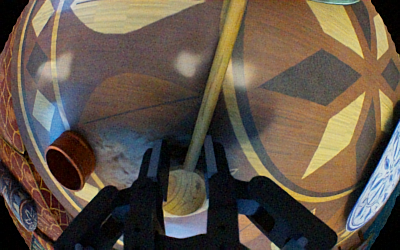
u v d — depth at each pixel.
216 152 0.120
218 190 0.088
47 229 0.526
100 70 0.120
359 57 0.103
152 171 0.103
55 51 0.111
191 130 0.136
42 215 0.455
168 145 0.142
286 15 0.100
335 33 0.099
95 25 0.105
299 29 0.103
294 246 0.058
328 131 0.133
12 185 0.335
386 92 0.111
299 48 0.109
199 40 0.111
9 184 0.317
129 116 0.134
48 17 0.096
